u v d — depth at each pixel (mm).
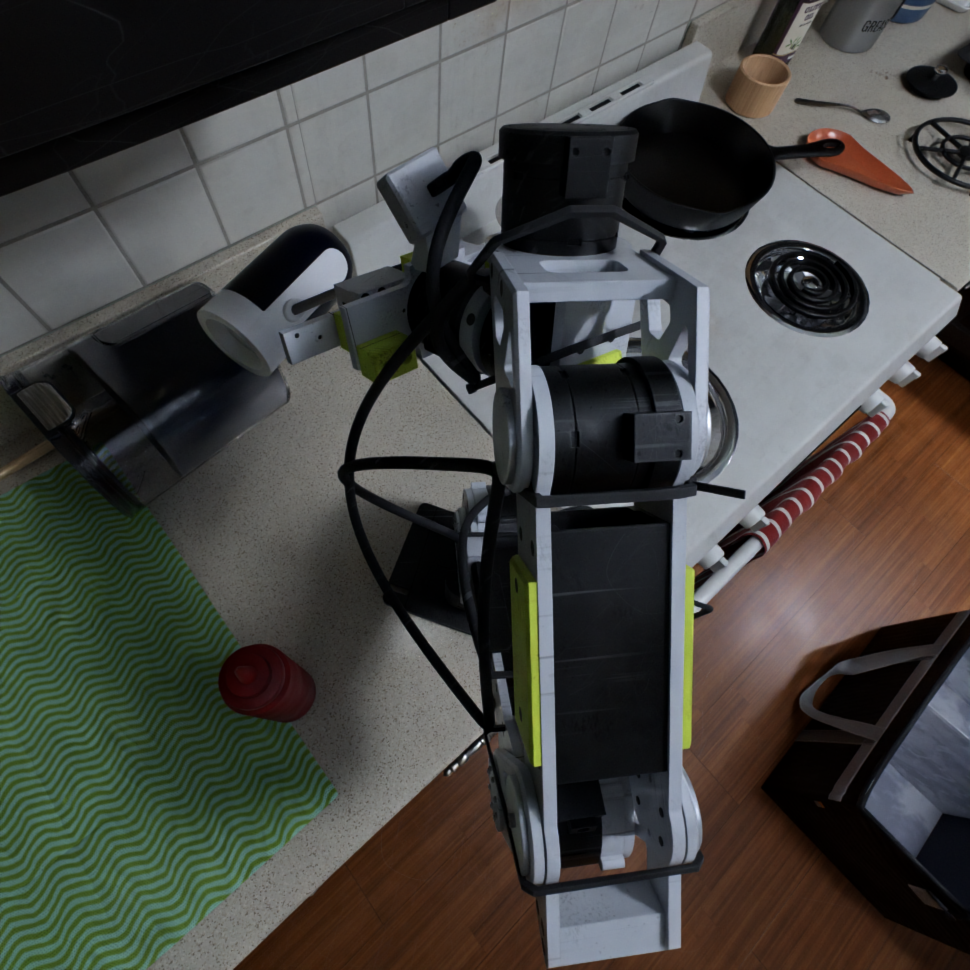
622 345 301
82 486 663
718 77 1089
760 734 1470
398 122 729
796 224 938
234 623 614
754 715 1488
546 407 211
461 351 303
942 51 1175
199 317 460
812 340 839
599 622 235
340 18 262
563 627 234
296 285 462
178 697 579
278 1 241
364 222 753
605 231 256
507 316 219
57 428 533
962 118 1055
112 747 557
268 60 255
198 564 637
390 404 740
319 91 628
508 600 426
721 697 1501
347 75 636
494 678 367
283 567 643
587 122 882
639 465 218
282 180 680
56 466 670
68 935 498
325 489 685
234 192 650
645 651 240
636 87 918
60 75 212
